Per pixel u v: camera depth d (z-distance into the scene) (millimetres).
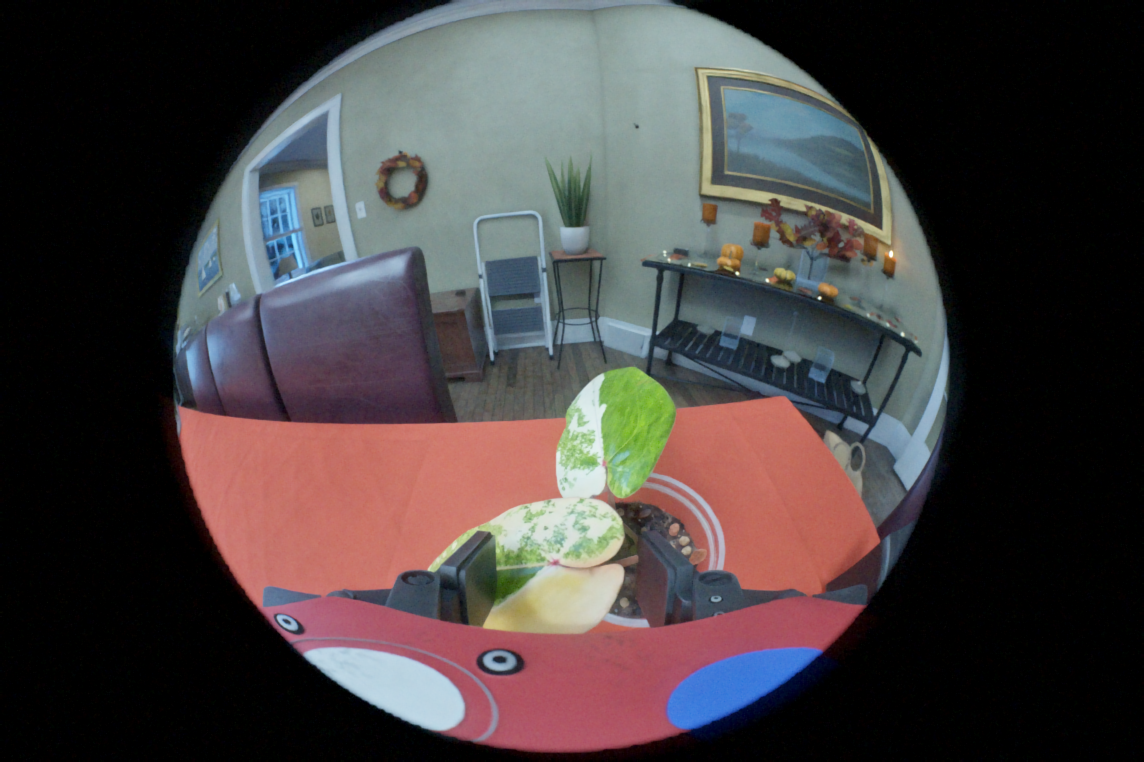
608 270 1863
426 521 250
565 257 1496
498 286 1757
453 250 1707
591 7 703
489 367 1916
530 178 1504
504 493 280
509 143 1367
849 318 711
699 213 1299
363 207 1441
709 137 1017
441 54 911
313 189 3144
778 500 235
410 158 1279
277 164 1955
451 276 1803
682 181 1263
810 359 1223
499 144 1364
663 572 67
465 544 83
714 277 1034
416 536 234
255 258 1401
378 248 1621
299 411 439
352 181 1326
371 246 1604
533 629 70
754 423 334
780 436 308
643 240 1594
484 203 1562
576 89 1188
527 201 1583
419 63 920
